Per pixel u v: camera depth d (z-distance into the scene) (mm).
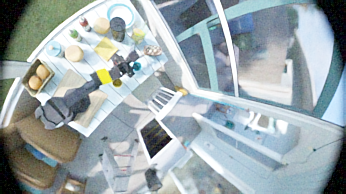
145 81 997
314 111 302
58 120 211
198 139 2791
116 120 1372
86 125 581
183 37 1044
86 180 1171
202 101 2548
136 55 375
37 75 302
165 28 829
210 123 1938
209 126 2125
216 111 3157
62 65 404
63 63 405
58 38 335
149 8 697
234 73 677
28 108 452
